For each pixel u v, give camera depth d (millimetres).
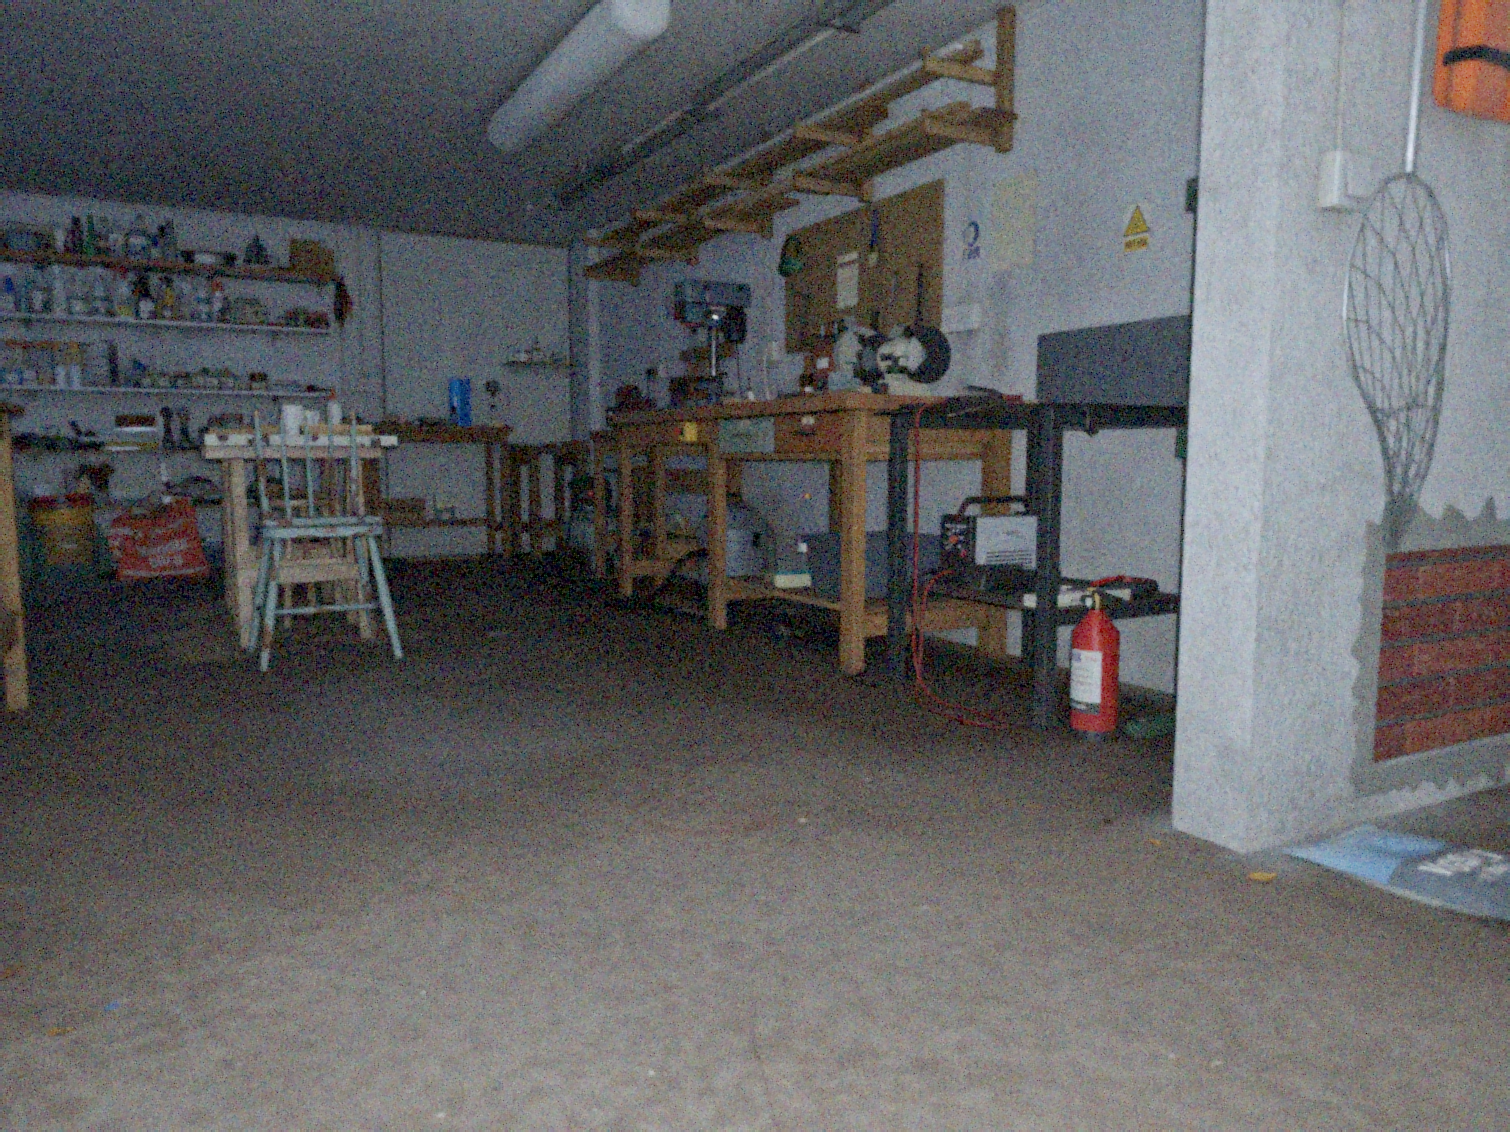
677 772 2273
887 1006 1310
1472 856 1698
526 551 7389
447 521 6783
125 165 5351
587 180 5291
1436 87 1827
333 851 1819
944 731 2613
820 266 4521
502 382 7217
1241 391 1776
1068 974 1392
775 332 4920
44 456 6071
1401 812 2024
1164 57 2956
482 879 1700
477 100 4362
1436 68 1825
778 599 4988
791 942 1482
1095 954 1447
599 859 1785
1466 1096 1128
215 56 3882
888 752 2428
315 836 1891
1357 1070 1175
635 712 2801
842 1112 1099
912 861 1778
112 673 3291
